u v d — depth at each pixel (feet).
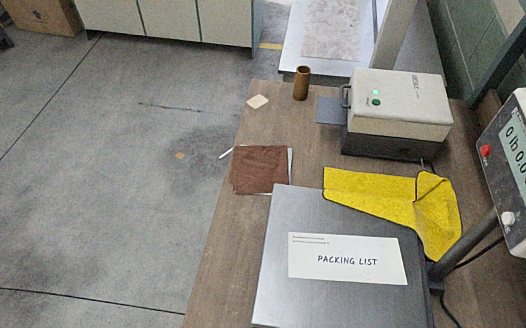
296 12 5.557
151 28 9.064
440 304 2.592
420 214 2.855
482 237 2.024
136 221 6.199
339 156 3.461
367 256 2.531
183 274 5.616
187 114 7.918
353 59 4.798
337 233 2.644
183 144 7.350
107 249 5.868
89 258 5.768
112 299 5.368
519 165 1.586
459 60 4.885
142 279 5.561
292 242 2.583
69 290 5.447
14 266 5.680
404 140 3.196
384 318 2.275
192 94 8.347
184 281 5.547
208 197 6.530
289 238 2.602
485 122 3.650
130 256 5.795
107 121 7.730
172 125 7.692
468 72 4.588
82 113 7.870
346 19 5.436
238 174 3.266
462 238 2.133
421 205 3.112
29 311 5.263
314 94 4.042
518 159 1.598
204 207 6.393
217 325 2.475
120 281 5.538
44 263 5.710
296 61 4.765
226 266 2.739
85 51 9.317
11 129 7.527
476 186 3.258
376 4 5.738
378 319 2.271
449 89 5.073
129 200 6.468
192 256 5.804
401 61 4.786
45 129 7.546
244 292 2.618
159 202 6.449
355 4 5.723
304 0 5.795
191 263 5.730
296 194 2.859
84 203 6.417
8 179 6.725
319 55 4.848
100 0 8.706
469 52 4.634
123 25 9.127
